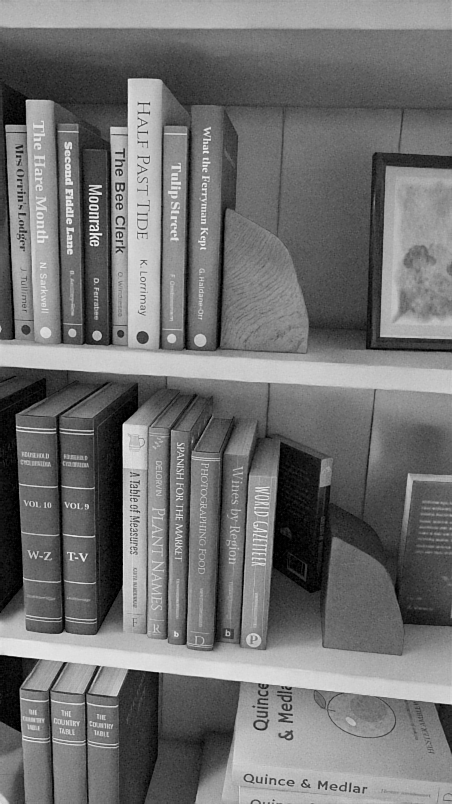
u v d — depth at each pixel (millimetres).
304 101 715
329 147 753
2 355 579
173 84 664
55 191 554
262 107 751
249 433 683
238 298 580
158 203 545
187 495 613
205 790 854
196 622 639
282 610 726
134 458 622
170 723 982
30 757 708
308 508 750
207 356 557
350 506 860
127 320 587
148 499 628
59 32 516
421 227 632
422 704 783
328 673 621
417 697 616
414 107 723
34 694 686
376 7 476
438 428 820
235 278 576
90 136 572
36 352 574
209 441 638
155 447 610
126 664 645
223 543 633
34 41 542
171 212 549
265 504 611
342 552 629
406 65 567
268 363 552
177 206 547
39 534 637
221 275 591
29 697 688
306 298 799
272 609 727
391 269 631
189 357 559
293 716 754
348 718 754
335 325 803
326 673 621
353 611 644
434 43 506
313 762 687
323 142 752
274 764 682
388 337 631
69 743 699
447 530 678
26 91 721
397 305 633
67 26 504
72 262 569
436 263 634
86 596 653
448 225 634
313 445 845
